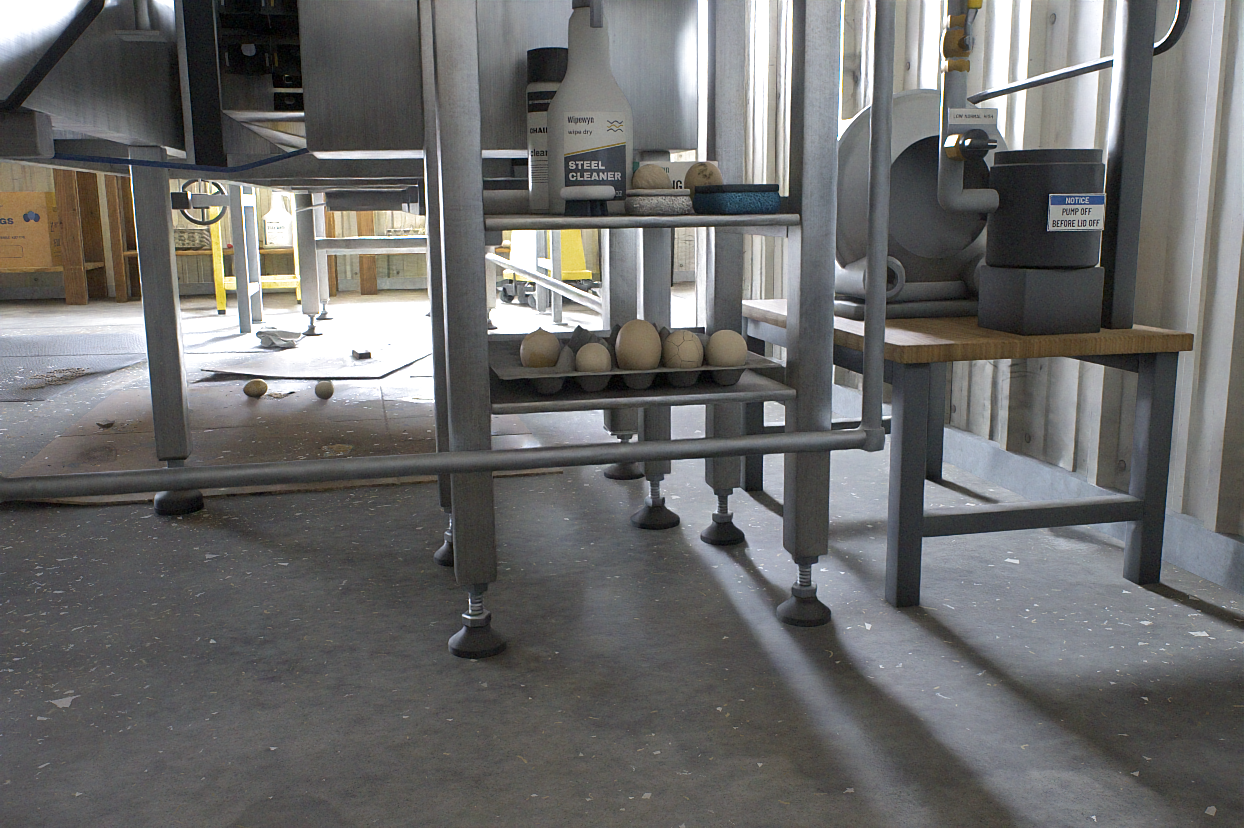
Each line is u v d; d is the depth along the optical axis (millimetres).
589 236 6292
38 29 1013
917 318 1457
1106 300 1313
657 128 1453
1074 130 1585
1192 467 1387
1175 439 1414
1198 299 1357
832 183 1131
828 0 1096
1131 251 1296
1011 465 1748
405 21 1364
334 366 3142
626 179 1224
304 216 3872
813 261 1142
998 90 1581
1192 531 1361
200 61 1694
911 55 2047
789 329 1178
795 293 1156
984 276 1330
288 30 2031
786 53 2654
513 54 1398
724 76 1389
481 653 1132
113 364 3254
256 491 1786
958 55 1220
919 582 1259
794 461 1184
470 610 1150
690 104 1457
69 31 811
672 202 1114
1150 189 1436
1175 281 1400
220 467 1021
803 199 1128
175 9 1672
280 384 2854
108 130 1265
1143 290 1459
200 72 1697
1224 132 1307
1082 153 1224
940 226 1567
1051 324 1263
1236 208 1269
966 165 1550
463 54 1033
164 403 1650
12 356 3464
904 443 1223
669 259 1519
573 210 1155
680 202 1114
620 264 1790
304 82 1353
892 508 1254
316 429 2275
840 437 1141
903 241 1560
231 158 1735
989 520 1263
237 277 3966
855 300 1502
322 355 3371
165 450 1663
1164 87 1396
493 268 4042
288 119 1871
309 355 3386
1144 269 1455
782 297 2763
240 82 1975
